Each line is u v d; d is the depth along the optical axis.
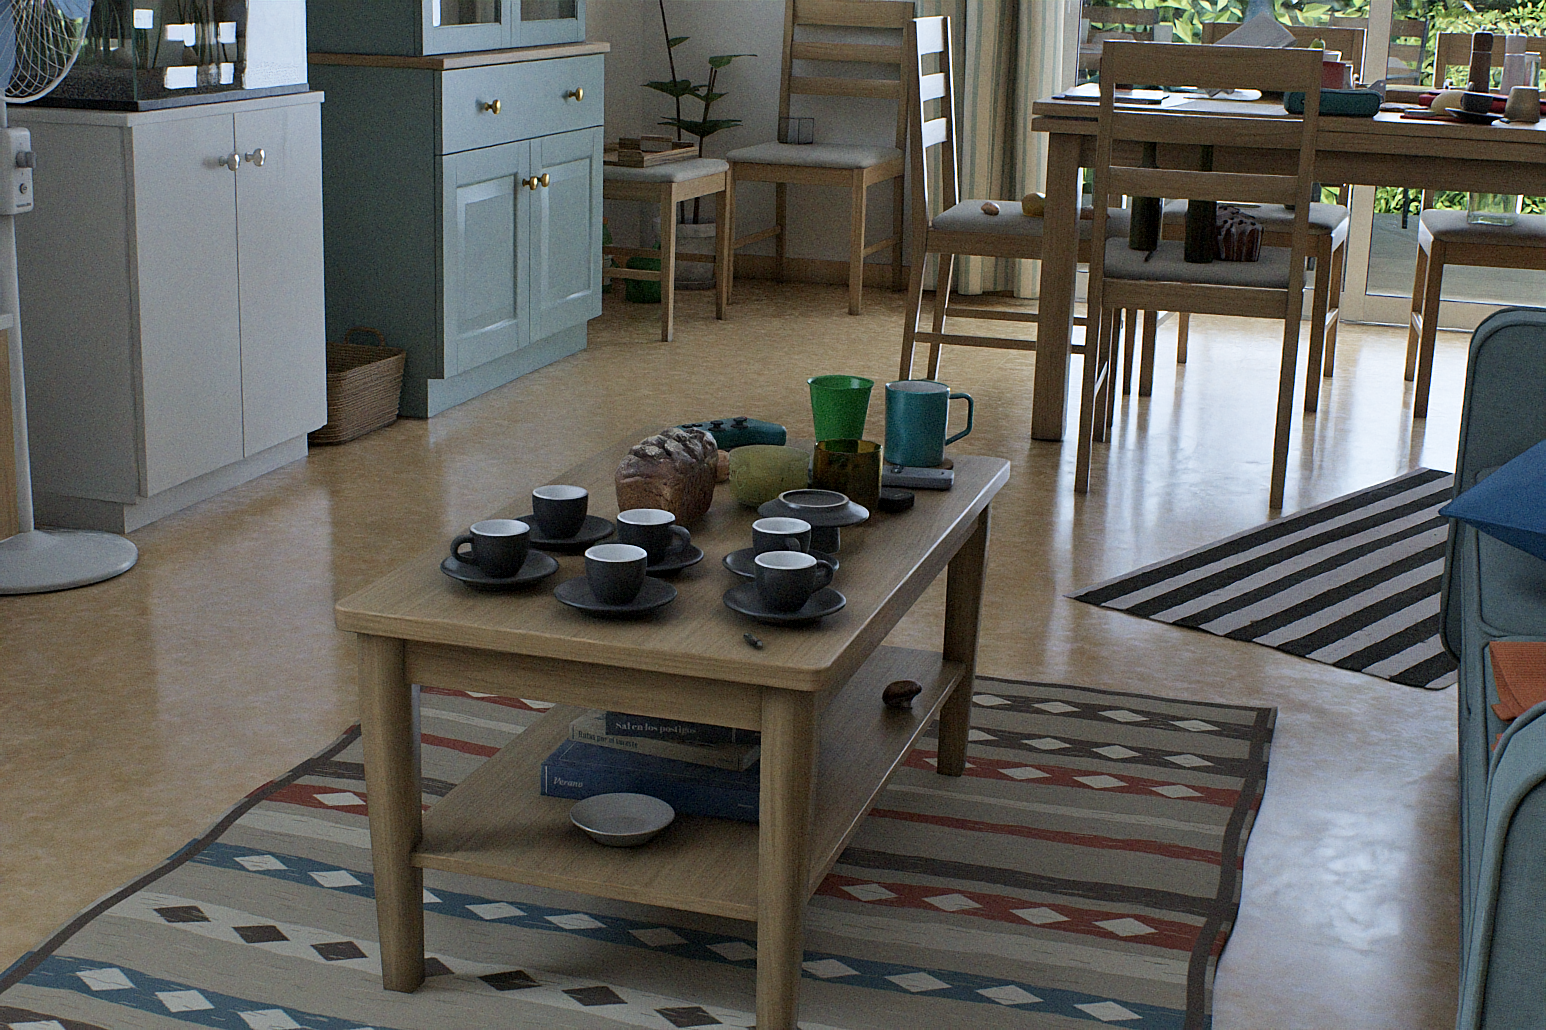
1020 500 4.323
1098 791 2.815
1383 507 4.344
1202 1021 2.199
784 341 5.968
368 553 3.817
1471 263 5.116
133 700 3.056
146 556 3.756
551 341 5.549
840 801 2.341
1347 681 3.296
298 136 4.243
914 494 2.597
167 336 3.868
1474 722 2.085
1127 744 2.981
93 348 3.808
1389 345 6.210
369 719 2.139
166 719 2.987
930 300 6.738
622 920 2.403
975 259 6.641
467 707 3.038
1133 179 4.227
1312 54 4.079
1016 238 4.970
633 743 2.367
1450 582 3.023
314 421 4.428
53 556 3.621
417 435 4.723
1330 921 2.469
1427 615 3.634
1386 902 2.522
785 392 5.291
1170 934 2.394
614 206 6.915
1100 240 4.282
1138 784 2.836
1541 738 1.375
